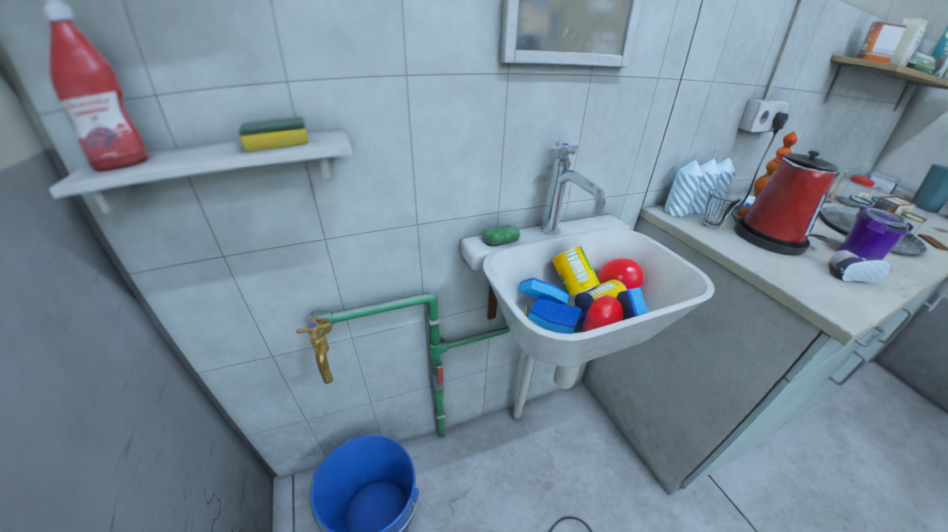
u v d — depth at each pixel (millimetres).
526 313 795
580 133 768
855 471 1115
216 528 698
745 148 1002
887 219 699
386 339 923
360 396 1021
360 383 988
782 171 744
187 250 606
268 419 939
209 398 833
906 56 856
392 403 1097
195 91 478
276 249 671
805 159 712
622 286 774
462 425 1318
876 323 594
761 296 713
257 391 865
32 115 410
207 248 619
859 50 936
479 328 1034
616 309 652
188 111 489
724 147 965
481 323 1024
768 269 727
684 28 699
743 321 763
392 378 1025
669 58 732
